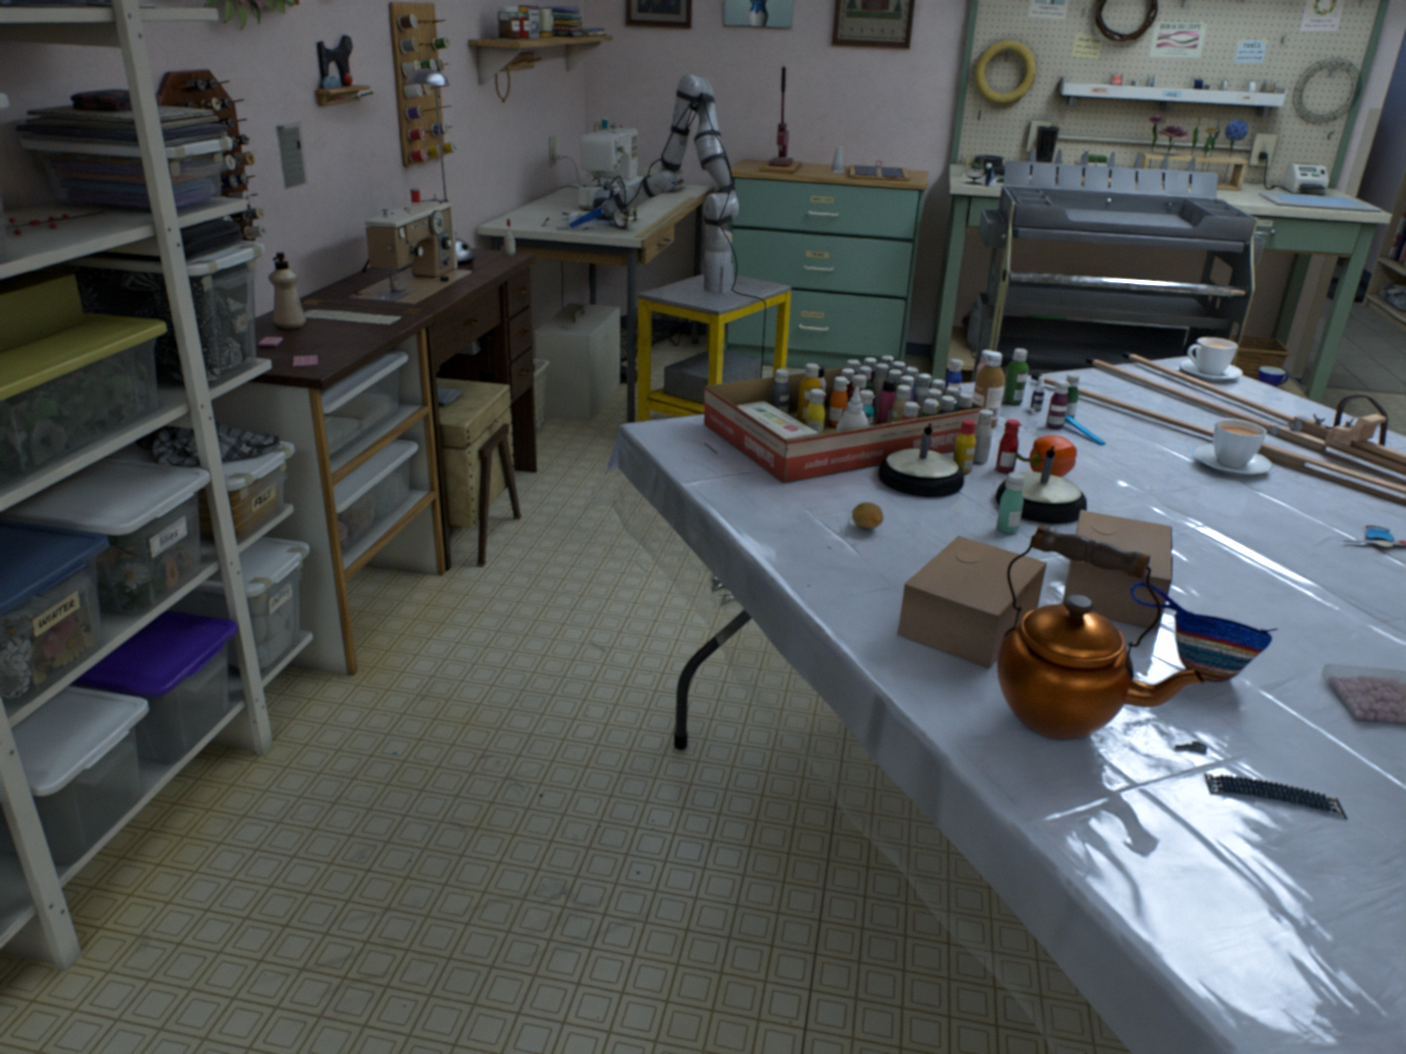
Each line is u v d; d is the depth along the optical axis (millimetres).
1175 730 1259
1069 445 1902
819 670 1456
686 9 4645
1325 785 1178
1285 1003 913
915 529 1722
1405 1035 889
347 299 2780
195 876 1964
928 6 4467
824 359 4817
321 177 2834
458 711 2445
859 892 1990
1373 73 4257
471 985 1771
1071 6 4335
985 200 4126
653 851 2066
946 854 2089
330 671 2563
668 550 3201
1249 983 931
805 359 4835
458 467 2923
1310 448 2115
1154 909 1004
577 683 2562
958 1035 1720
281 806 2140
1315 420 2176
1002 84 4508
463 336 2968
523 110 4182
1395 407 4682
